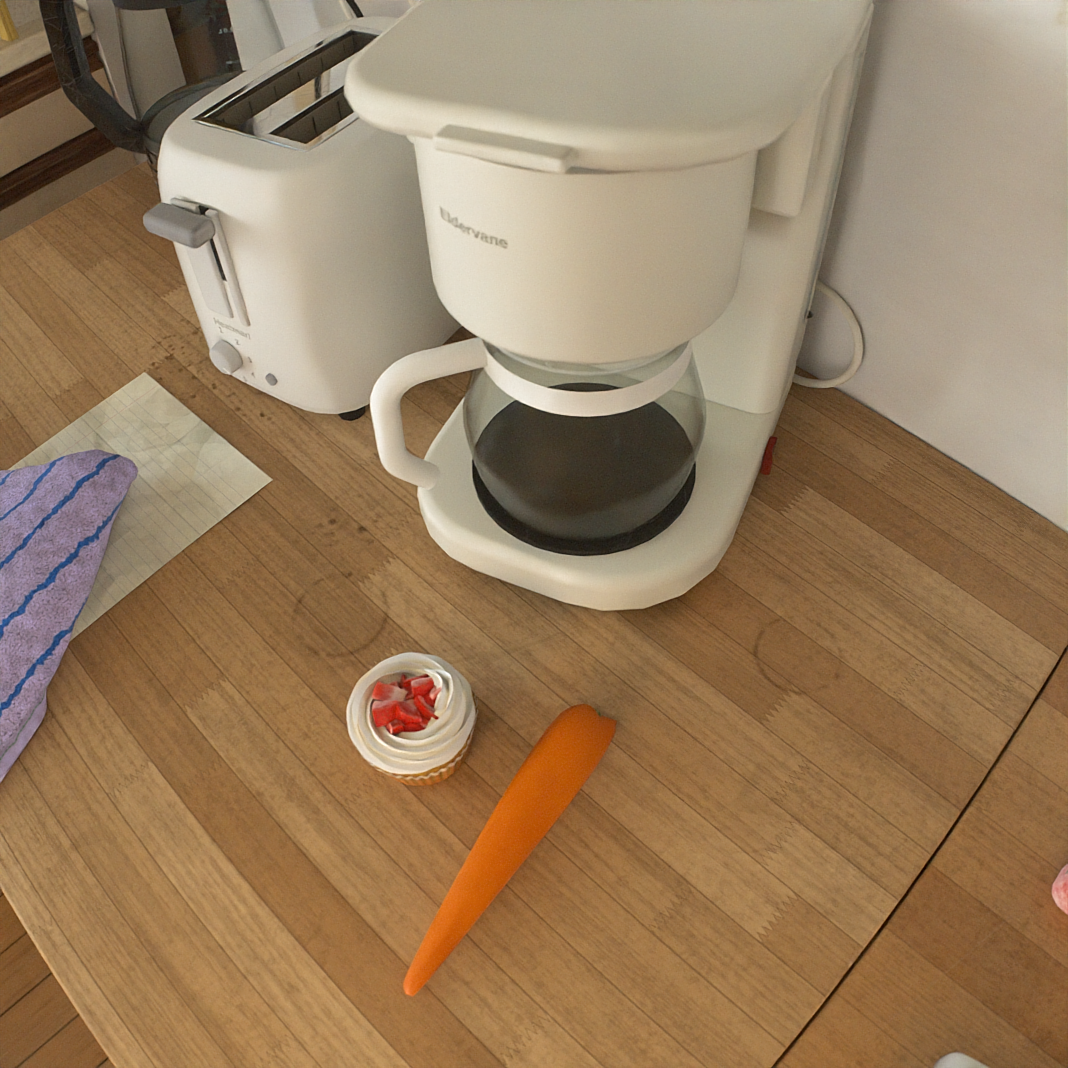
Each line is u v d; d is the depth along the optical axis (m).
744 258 0.473
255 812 0.458
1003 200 0.453
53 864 0.438
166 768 0.472
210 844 0.447
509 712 0.490
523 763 0.448
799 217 0.440
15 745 0.473
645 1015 0.393
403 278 0.578
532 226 0.328
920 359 0.565
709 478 0.531
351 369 0.589
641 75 0.314
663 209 0.323
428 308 0.617
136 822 0.453
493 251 0.345
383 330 0.587
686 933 0.416
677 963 0.407
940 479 0.580
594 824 0.451
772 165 0.386
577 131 0.292
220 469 0.600
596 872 0.436
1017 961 0.396
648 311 0.360
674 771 0.467
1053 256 0.451
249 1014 0.395
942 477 0.581
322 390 0.596
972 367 0.537
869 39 0.451
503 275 0.353
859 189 0.519
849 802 0.452
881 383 0.602
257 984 0.404
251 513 0.578
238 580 0.547
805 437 0.605
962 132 0.446
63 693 0.501
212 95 0.549
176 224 0.499
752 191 0.402
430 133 0.313
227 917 0.423
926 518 0.561
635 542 0.500
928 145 0.467
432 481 0.499
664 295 0.357
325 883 0.435
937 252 0.506
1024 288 0.477
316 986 0.403
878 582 0.533
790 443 0.602
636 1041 0.386
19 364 0.680
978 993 0.389
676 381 0.441
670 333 0.375
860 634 0.512
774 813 0.451
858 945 0.407
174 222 0.500
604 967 0.407
